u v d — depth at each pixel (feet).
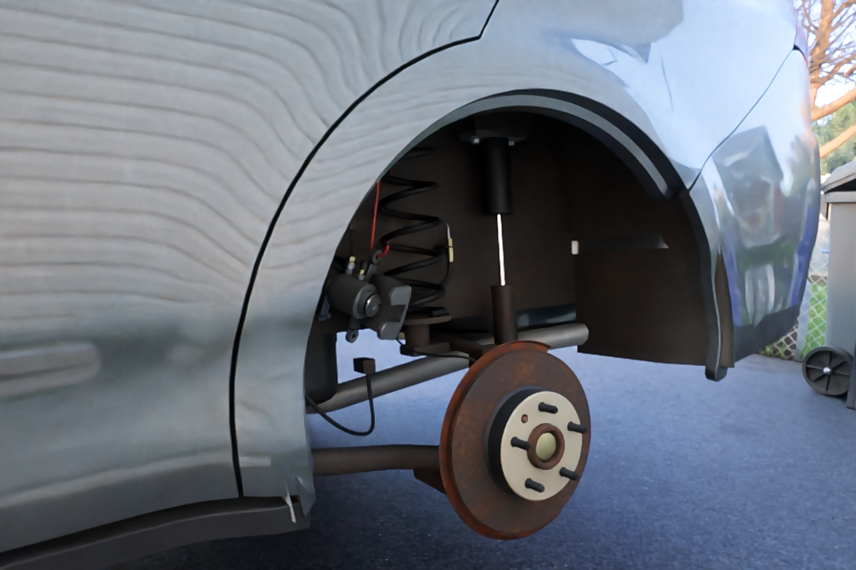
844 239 9.096
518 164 4.057
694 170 3.105
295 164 1.953
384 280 3.147
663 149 2.952
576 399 3.078
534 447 2.713
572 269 4.317
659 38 2.995
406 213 3.476
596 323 4.188
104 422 1.757
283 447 1.956
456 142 3.788
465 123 3.530
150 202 1.746
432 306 3.682
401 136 2.141
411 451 3.077
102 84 1.669
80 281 1.666
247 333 1.900
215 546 4.448
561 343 4.262
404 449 3.090
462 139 3.595
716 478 6.008
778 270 3.894
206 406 1.885
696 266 3.449
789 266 4.004
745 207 3.496
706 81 3.227
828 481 6.036
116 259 1.709
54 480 1.697
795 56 3.906
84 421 1.730
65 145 1.626
